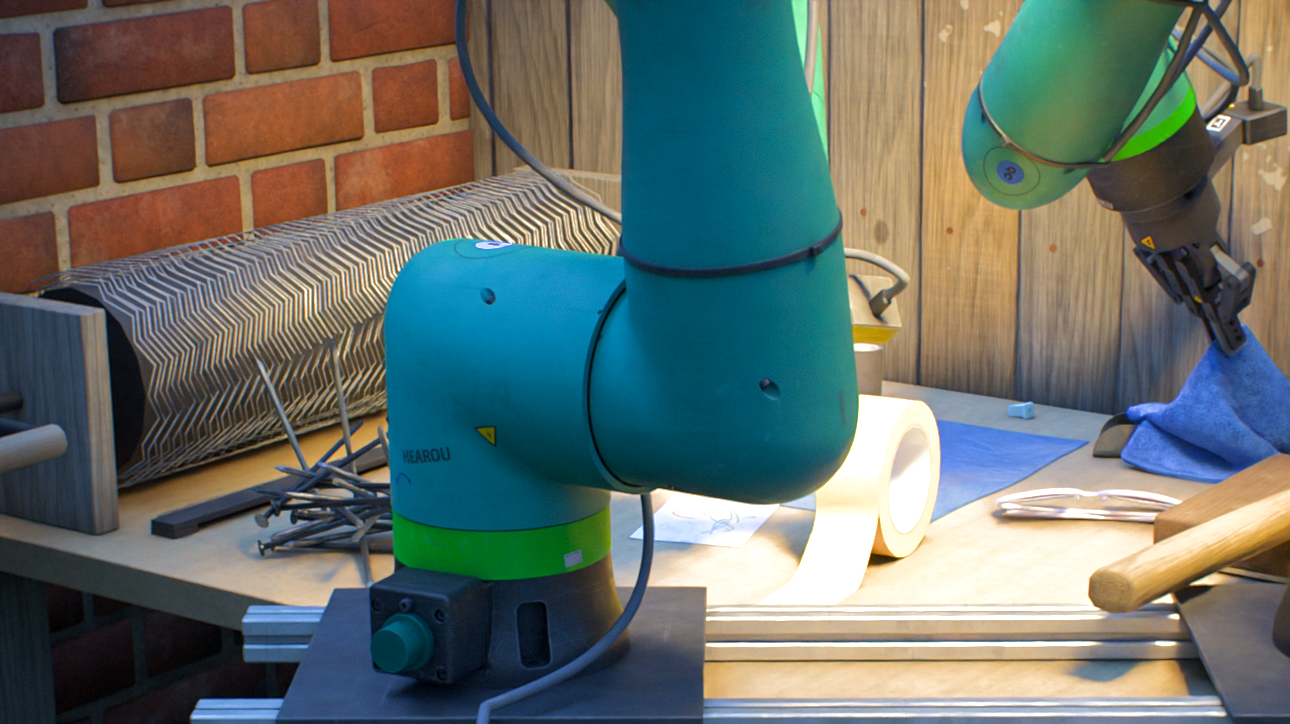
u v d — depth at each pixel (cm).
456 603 163.3
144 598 204.6
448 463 165.1
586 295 159.8
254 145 257.8
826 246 152.7
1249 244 235.2
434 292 164.9
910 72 251.5
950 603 184.7
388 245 239.5
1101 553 205.7
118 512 213.3
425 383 164.5
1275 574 197.7
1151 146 211.5
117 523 213.4
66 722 250.5
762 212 149.5
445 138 279.5
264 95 257.9
